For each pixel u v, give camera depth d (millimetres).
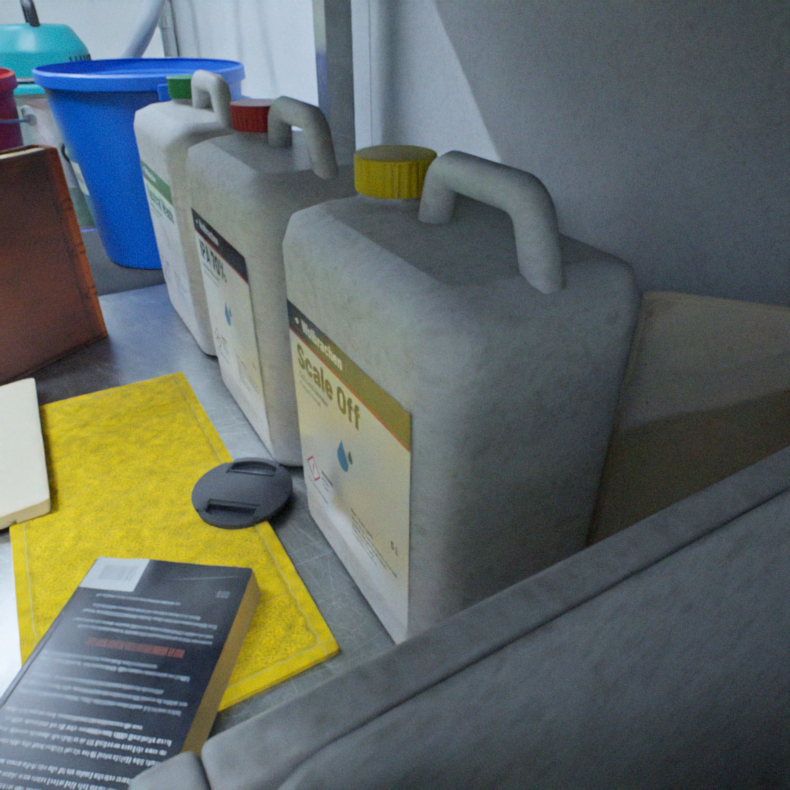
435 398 265
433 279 267
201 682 347
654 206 536
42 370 685
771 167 444
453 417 268
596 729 183
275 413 510
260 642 392
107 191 988
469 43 685
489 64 666
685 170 502
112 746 317
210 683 349
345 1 801
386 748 132
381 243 305
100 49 1582
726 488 191
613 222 579
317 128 427
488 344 254
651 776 224
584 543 381
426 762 142
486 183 276
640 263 565
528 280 269
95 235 1218
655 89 506
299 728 128
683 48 476
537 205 259
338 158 465
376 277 285
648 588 164
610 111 549
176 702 337
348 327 313
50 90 924
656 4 486
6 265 624
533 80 618
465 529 306
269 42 1164
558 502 337
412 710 132
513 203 264
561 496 336
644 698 192
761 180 452
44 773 305
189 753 124
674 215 522
